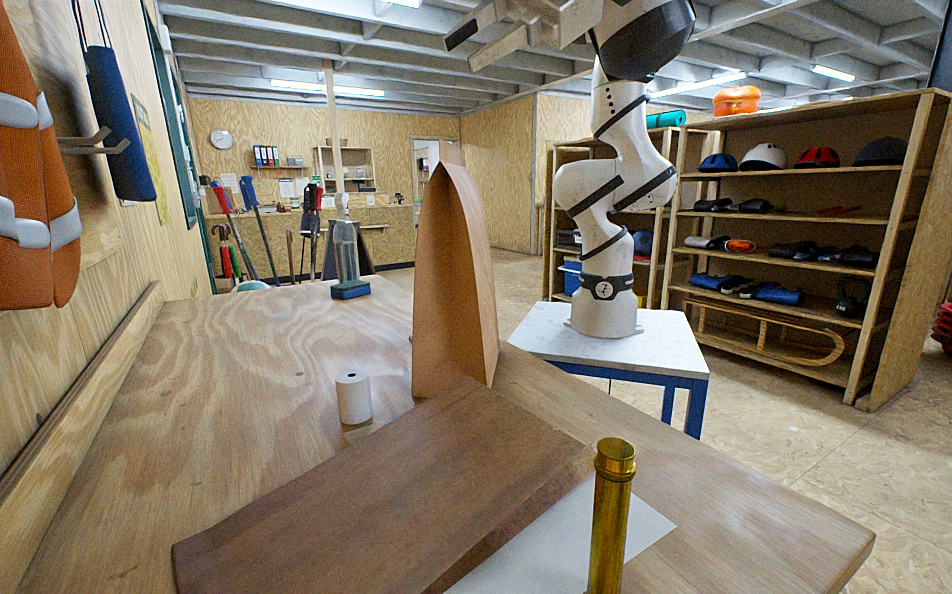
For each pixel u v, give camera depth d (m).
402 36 4.101
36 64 0.546
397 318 0.923
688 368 0.757
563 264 4.010
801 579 0.299
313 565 0.307
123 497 0.394
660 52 0.434
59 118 0.595
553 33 0.317
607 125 0.826
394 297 1.104
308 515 0.351
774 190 2.597
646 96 0.812
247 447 0.468
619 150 0.860
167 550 0.335
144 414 0.543
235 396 0.585
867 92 7.215
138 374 0.664
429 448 0.409
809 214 2.266
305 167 6.604
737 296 2.508
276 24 3.544
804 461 1.650
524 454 0.387
